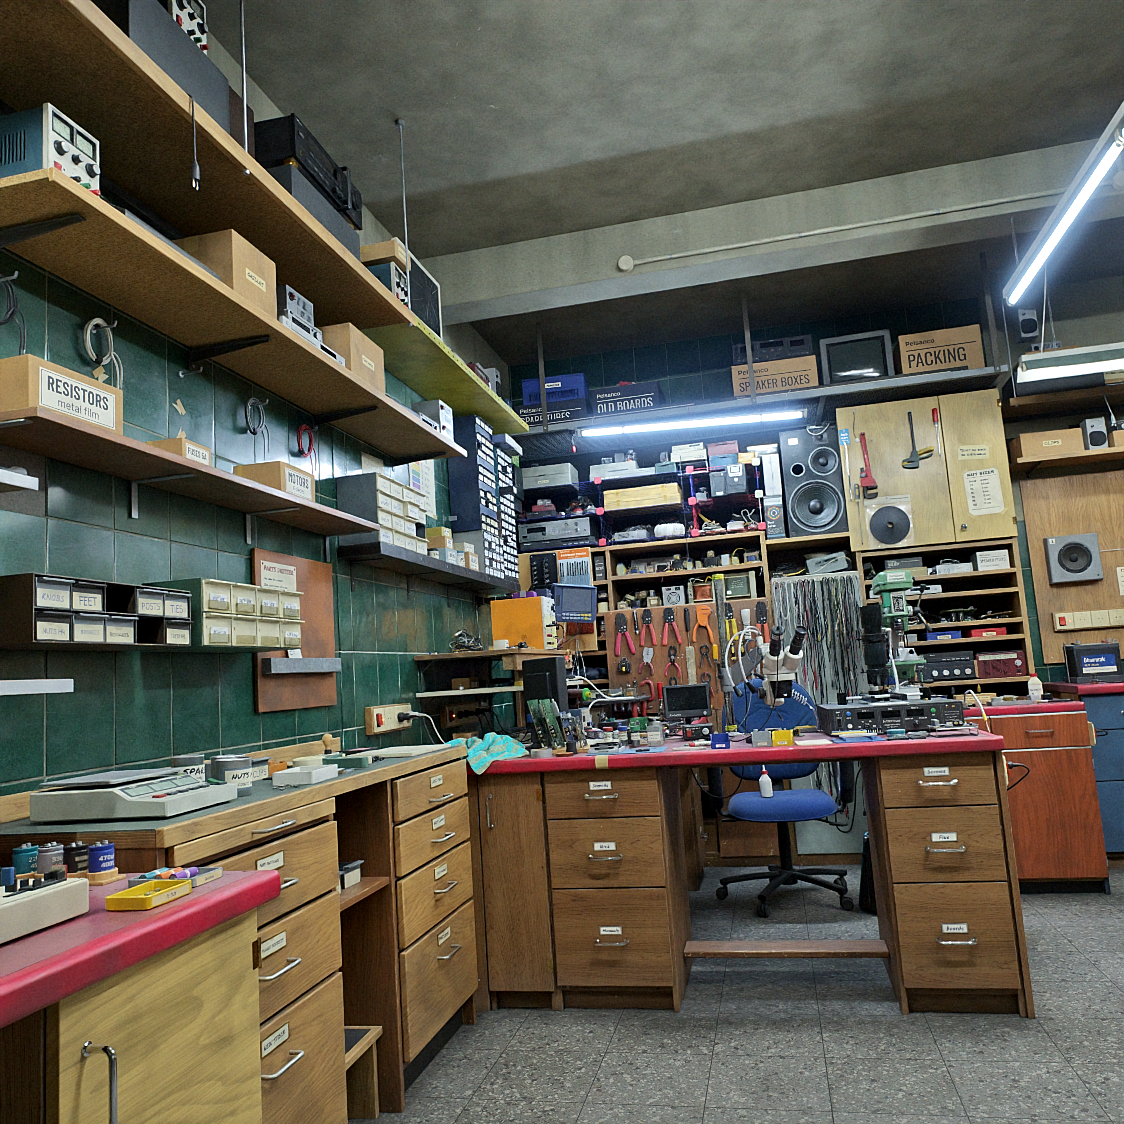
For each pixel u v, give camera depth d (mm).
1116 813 4145
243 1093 1281
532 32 2780
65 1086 977
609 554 5087
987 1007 2625
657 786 2860
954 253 4540
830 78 3100
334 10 2634
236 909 1252
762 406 4795
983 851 2628
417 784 2497
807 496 4906
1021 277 3602
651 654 4927
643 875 2839
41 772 1816
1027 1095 2127
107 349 2122
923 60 3040
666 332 5337
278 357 2546
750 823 4730
